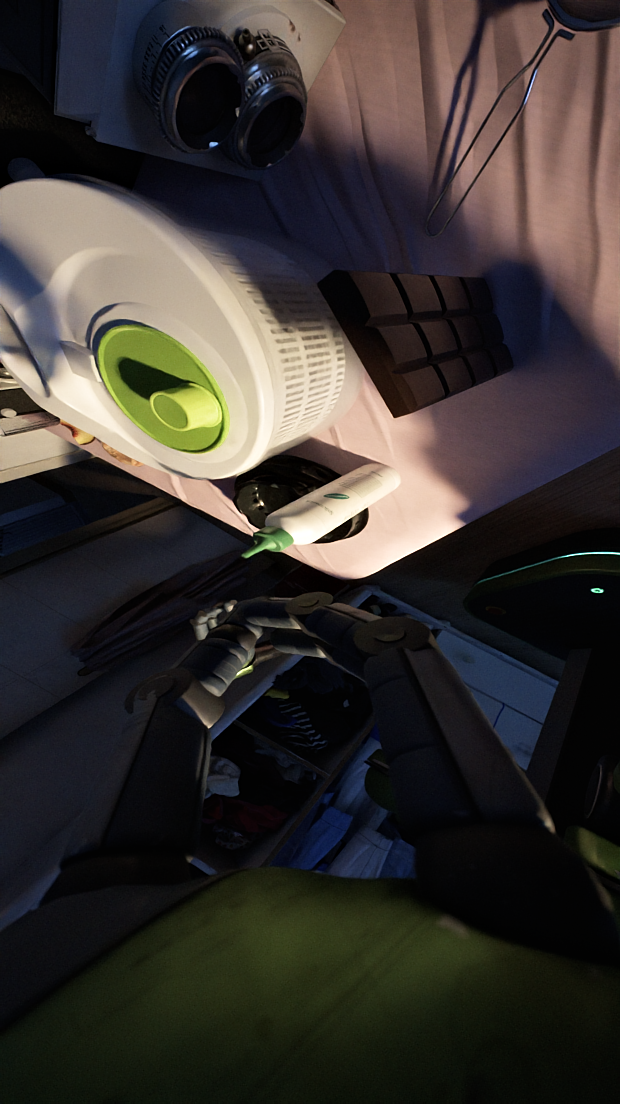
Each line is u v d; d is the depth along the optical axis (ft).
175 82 0.432
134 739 0.263
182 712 0.294
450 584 4.271
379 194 0.626
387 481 1.094
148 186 0.801
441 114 0.522
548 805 1.861
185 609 4.837
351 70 0.531
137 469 2.119
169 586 5.277
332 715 3.798
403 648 0.247
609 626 2.483
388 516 1.348
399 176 0.597
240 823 3.017
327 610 0.332
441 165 0.564
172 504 6.311
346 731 3.736
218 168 0.627
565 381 0.725
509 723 4.197
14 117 0.599
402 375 0.464
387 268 0.709
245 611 0.400
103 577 5.093
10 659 4.213
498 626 3.195
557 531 2.891
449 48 0.475
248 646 0.408
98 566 5.148
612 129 0.468
